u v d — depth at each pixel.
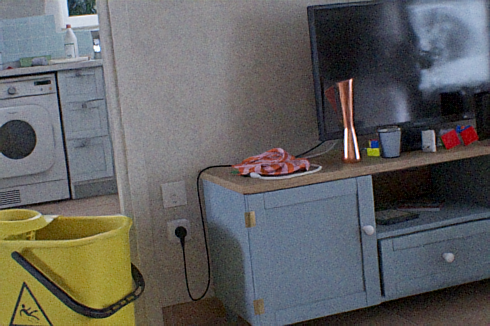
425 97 2.809
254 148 2.864
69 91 5.481
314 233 2.490
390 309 2.781
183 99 2.768
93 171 5.575
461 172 2.887
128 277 2.553
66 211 5.192
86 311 2.344
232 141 2.836
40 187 5.494
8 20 5.882
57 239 2.720
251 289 2.471
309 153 2.905
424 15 2.783
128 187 2.731
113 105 2.694
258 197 2.416
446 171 2.974
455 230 2.644
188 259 2.818
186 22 2.750
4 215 2.649
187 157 2.789
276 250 2.454
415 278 2.611
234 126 2.834
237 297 2.609
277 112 2.881
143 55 2.712
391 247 2.573
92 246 2.377
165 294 2.802
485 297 2.797
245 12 2.814
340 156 2.761
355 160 2.584
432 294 2.888
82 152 5.541
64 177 5.539
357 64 2.716
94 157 5.570
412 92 2.791
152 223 2.767
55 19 5.995
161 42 2.728
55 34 5.996
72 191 5.552
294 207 2.462
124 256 2.502
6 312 2.483
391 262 2.577
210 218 2.768
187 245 2.813
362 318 2.724
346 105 2.573
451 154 2.607
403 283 2.597
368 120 2.745
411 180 3.048
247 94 2.840
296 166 2.553
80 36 6.055
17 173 5.394
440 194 3.030
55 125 5.493
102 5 2.656
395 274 2.592
